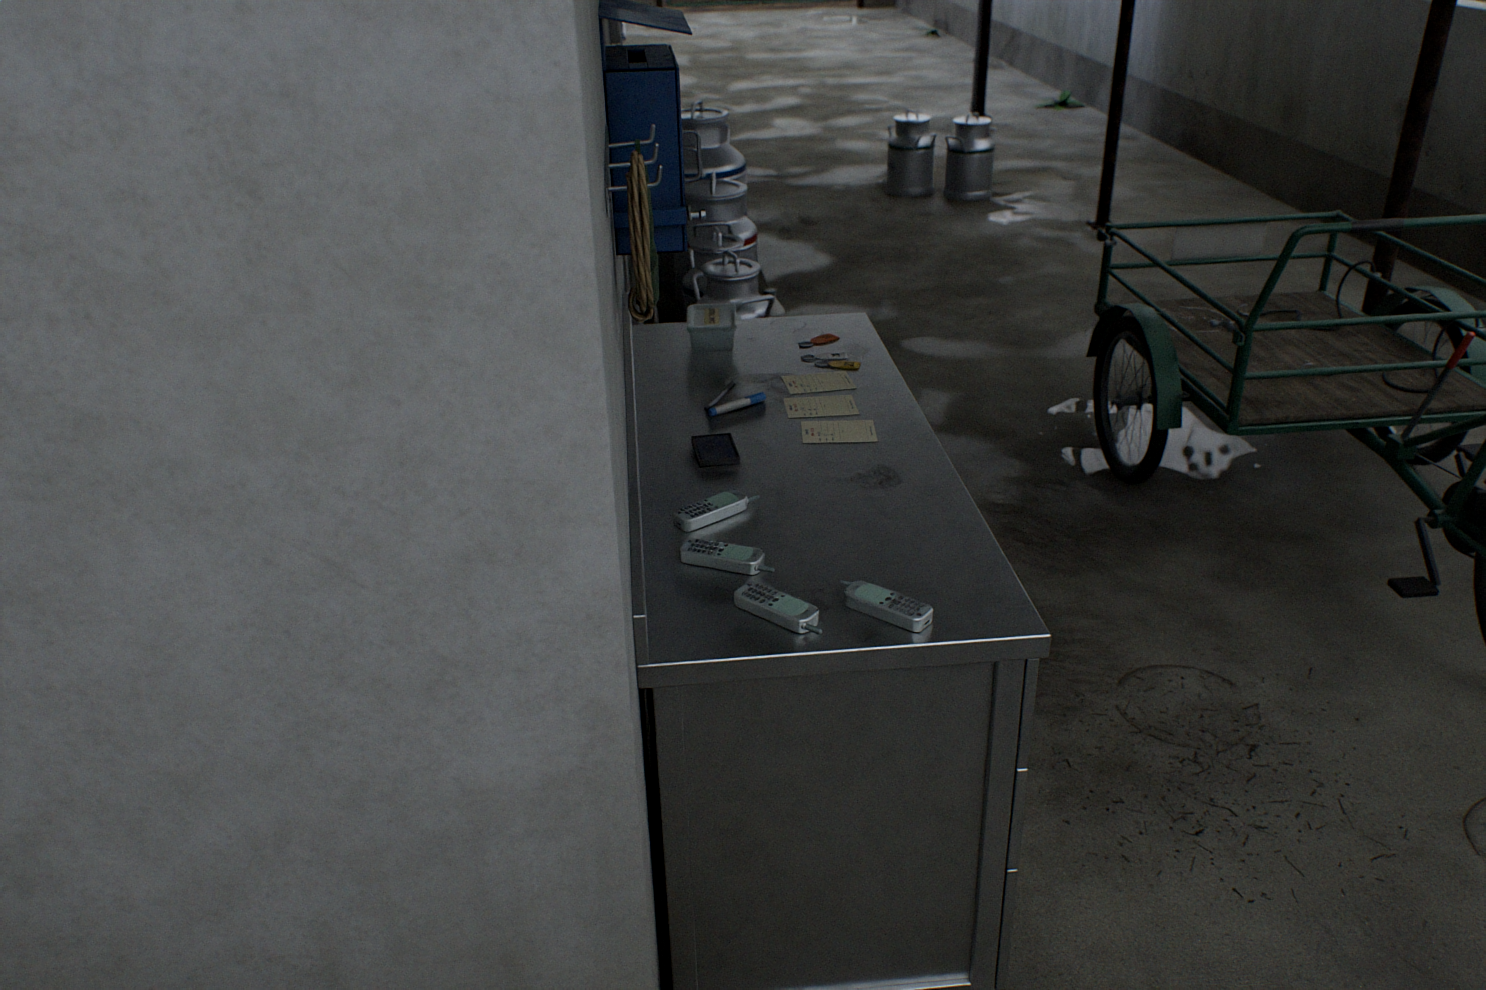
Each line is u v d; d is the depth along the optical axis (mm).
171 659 1191
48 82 950
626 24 15602
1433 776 2717
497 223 1030
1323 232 3045
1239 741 2834
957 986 2035
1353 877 2458
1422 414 3223
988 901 1950
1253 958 2285
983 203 7241
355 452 1112
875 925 1970
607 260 1562
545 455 1131
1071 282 5874
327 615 1186
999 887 1939
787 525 2012
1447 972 2252
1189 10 8070
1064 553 3607
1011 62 11774
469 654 1222
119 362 1054
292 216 1012
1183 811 2632
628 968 1440
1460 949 2297
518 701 1253
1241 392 3352
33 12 927
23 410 1065
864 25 14937
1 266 1009
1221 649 3159
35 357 1045
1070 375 4833
